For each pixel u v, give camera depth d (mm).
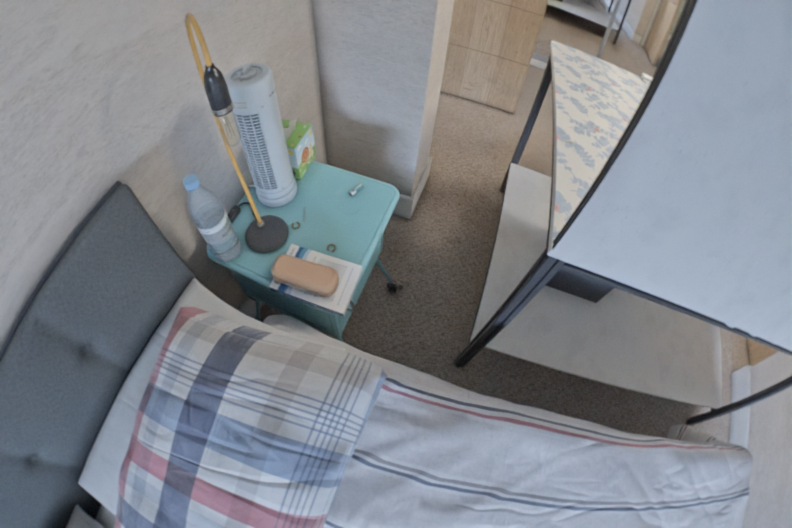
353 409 611
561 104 882
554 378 1283
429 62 1090
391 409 699
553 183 712
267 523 428
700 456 520
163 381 544
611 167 413
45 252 465
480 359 1351
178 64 660
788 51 140
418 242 1694
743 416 895
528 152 2119
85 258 498
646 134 336
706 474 477
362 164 1624
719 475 459
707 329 1120
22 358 364
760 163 255
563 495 550
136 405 591
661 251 455
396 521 533
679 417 1080
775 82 178
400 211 1756
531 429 647
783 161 222
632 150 364
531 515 531
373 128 1425
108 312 579
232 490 446
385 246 1678
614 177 407
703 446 550
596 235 499
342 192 989
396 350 1378
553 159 807
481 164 2031
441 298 1519
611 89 983
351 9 1033
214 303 793
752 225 312
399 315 1471
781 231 281
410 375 763
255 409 522
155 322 738
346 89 1318
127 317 638
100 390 572
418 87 1186
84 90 458
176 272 780
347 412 595
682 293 487
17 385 346
